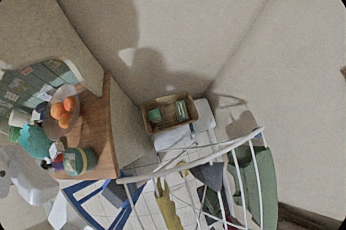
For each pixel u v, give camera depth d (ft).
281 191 0.822
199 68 1.974
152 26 0.882
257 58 1.157
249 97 1.619
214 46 1.402
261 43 0.959
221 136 3.058
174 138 2.949
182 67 1.816
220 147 3.239
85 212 0.706
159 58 1.437
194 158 3.517
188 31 1.056
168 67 1.714
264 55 1.004
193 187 3.128
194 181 3.212
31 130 0.475
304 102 0.572
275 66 0.890
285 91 0.841
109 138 0.907
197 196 2.994
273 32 0.679
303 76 0.514
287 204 0.594
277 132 1.077
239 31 1.082
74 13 0.376
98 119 0.955
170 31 1.010
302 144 0.612
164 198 0.607
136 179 0.645
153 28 0.912
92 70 0.867
